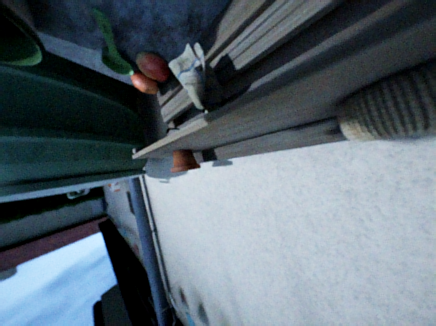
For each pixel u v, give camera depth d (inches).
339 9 7.46
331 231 9.06
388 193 7.13
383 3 6.45
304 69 2.89
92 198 109.68
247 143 10.97
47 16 8.11
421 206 6.48
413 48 2.39
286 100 3.94
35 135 9.82
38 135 9.93
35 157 9.93
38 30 8.76
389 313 7.70
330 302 9.66
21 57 7.92
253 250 13.79
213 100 9.08
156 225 33.64
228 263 16.74
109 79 16.58
